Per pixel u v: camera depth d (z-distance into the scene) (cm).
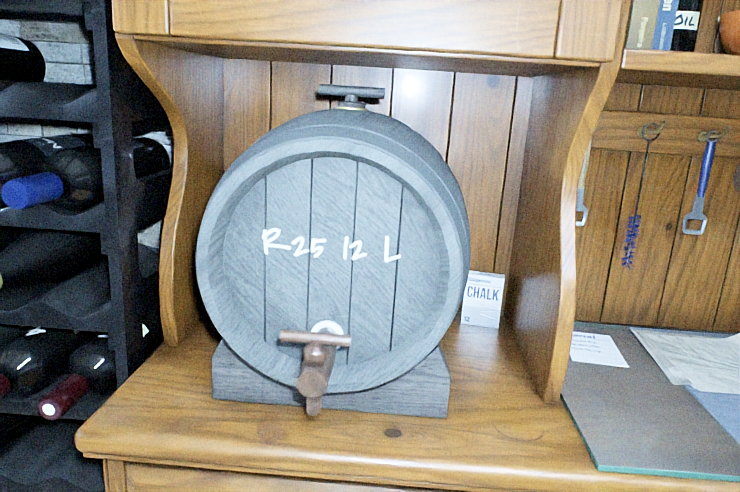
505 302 92.5
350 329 56.2
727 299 91.1
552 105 72.0
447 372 61.0
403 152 51.1
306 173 52.3
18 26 88.6
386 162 49.4
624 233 89.1
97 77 60.2
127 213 66.6
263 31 53.9
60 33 88.8
